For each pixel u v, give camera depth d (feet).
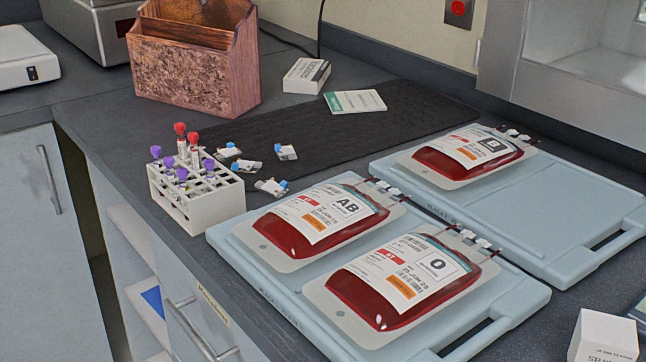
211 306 2.736
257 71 3.794
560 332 2.120
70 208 4.370
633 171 3.145
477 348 1.976
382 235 2.499
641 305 2.166
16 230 4.182
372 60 4.570
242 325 2.254
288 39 5.170
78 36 4.653
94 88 4.154
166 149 3.349
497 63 3.245
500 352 2.037
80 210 6.862
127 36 3.821
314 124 3.621
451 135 3.034
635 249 2.549
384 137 3.467
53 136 4.072
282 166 3.159
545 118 3.489
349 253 2.391
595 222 2.589
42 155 3.936
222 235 2.499
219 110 3.717
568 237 2.491
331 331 1.987
